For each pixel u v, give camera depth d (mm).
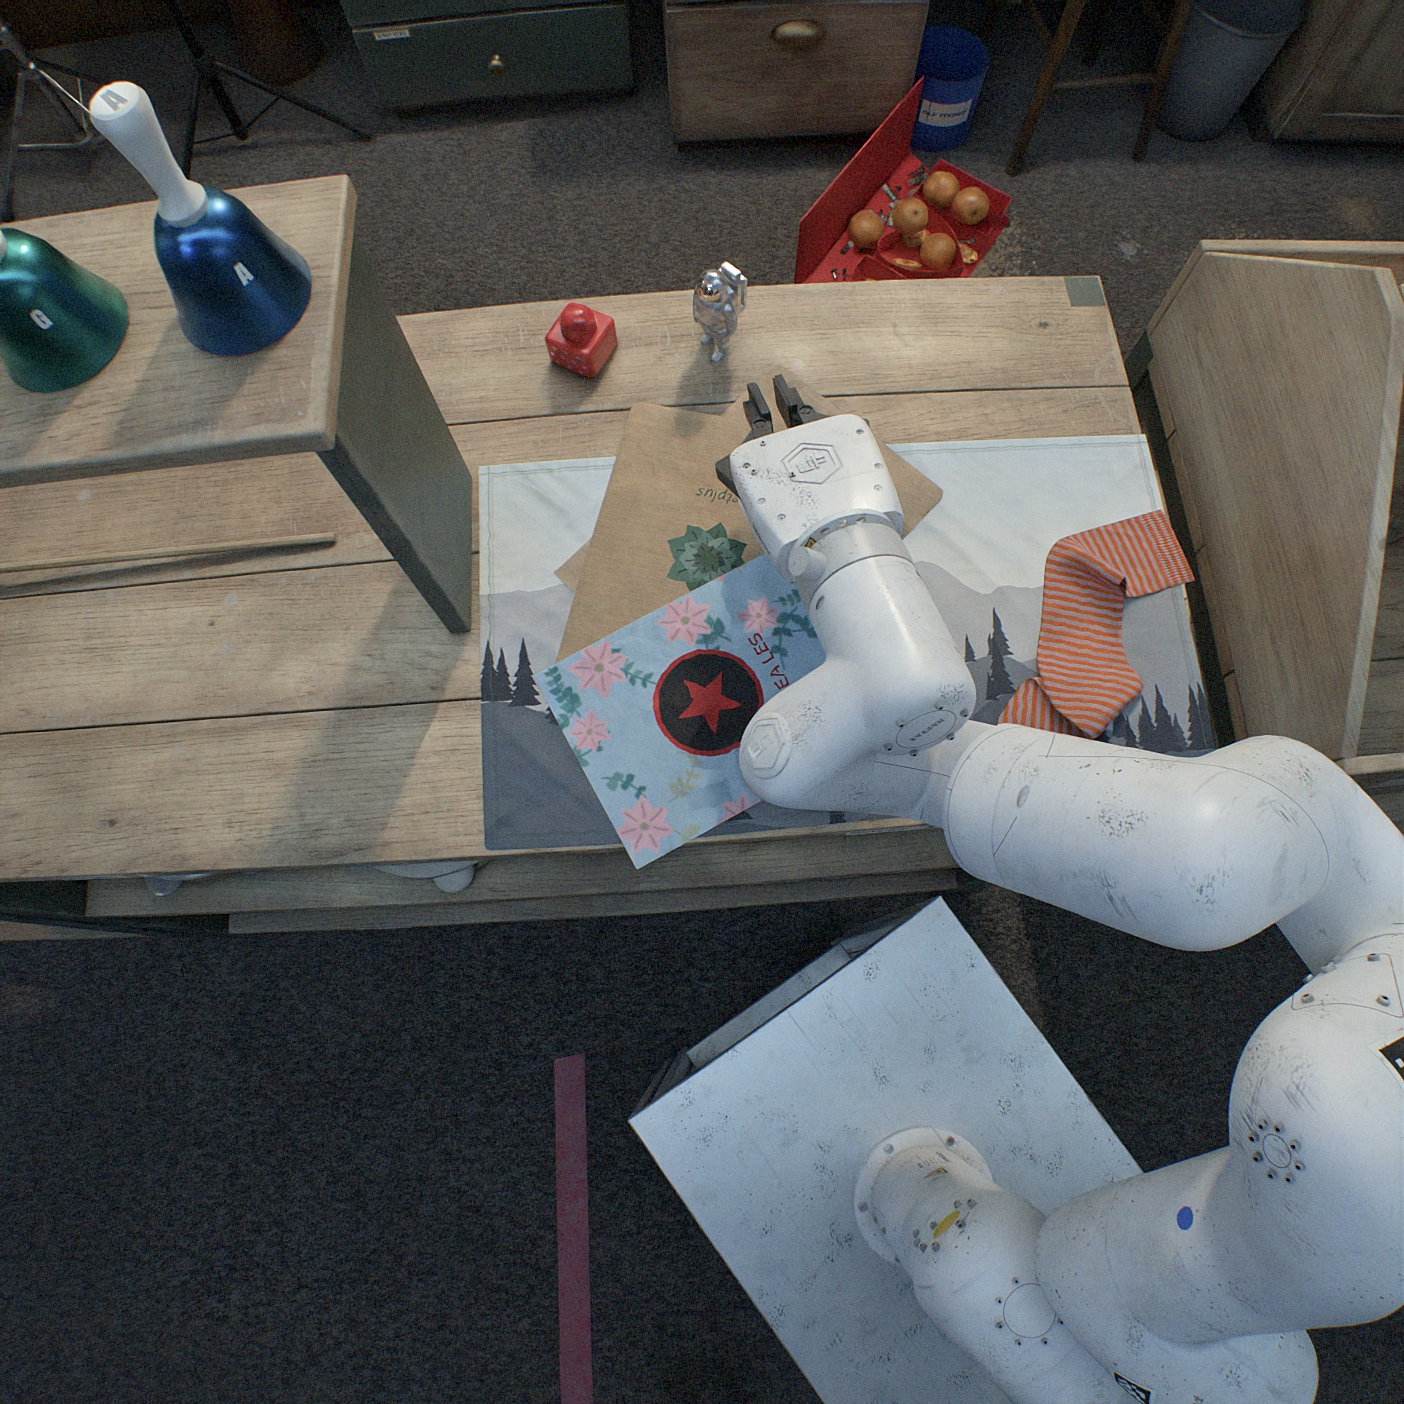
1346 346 646
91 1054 1483
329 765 753
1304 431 708
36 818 743
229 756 755
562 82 1895
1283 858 388
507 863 1099
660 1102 849
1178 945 405
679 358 849
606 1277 1392
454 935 1536
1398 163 1963
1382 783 751
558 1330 1371
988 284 869
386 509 572
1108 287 1862
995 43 2054
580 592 785
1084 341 852
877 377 842
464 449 827
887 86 1748
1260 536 785
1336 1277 324
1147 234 1900
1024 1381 518
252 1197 1424
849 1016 867
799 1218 820
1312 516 710
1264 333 746
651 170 1951
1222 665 867
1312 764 427
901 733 565
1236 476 814
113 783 750
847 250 1826
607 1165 1438
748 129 1836
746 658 768
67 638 785
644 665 768
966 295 866
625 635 774
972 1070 852
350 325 516
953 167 1860
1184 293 866
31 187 1986
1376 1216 308
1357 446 647
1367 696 841
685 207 1921
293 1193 1426
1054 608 778
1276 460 750
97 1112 1458
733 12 1578
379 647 779
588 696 763
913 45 1659
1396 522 869
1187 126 1933
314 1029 1496
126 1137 1447
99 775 752
